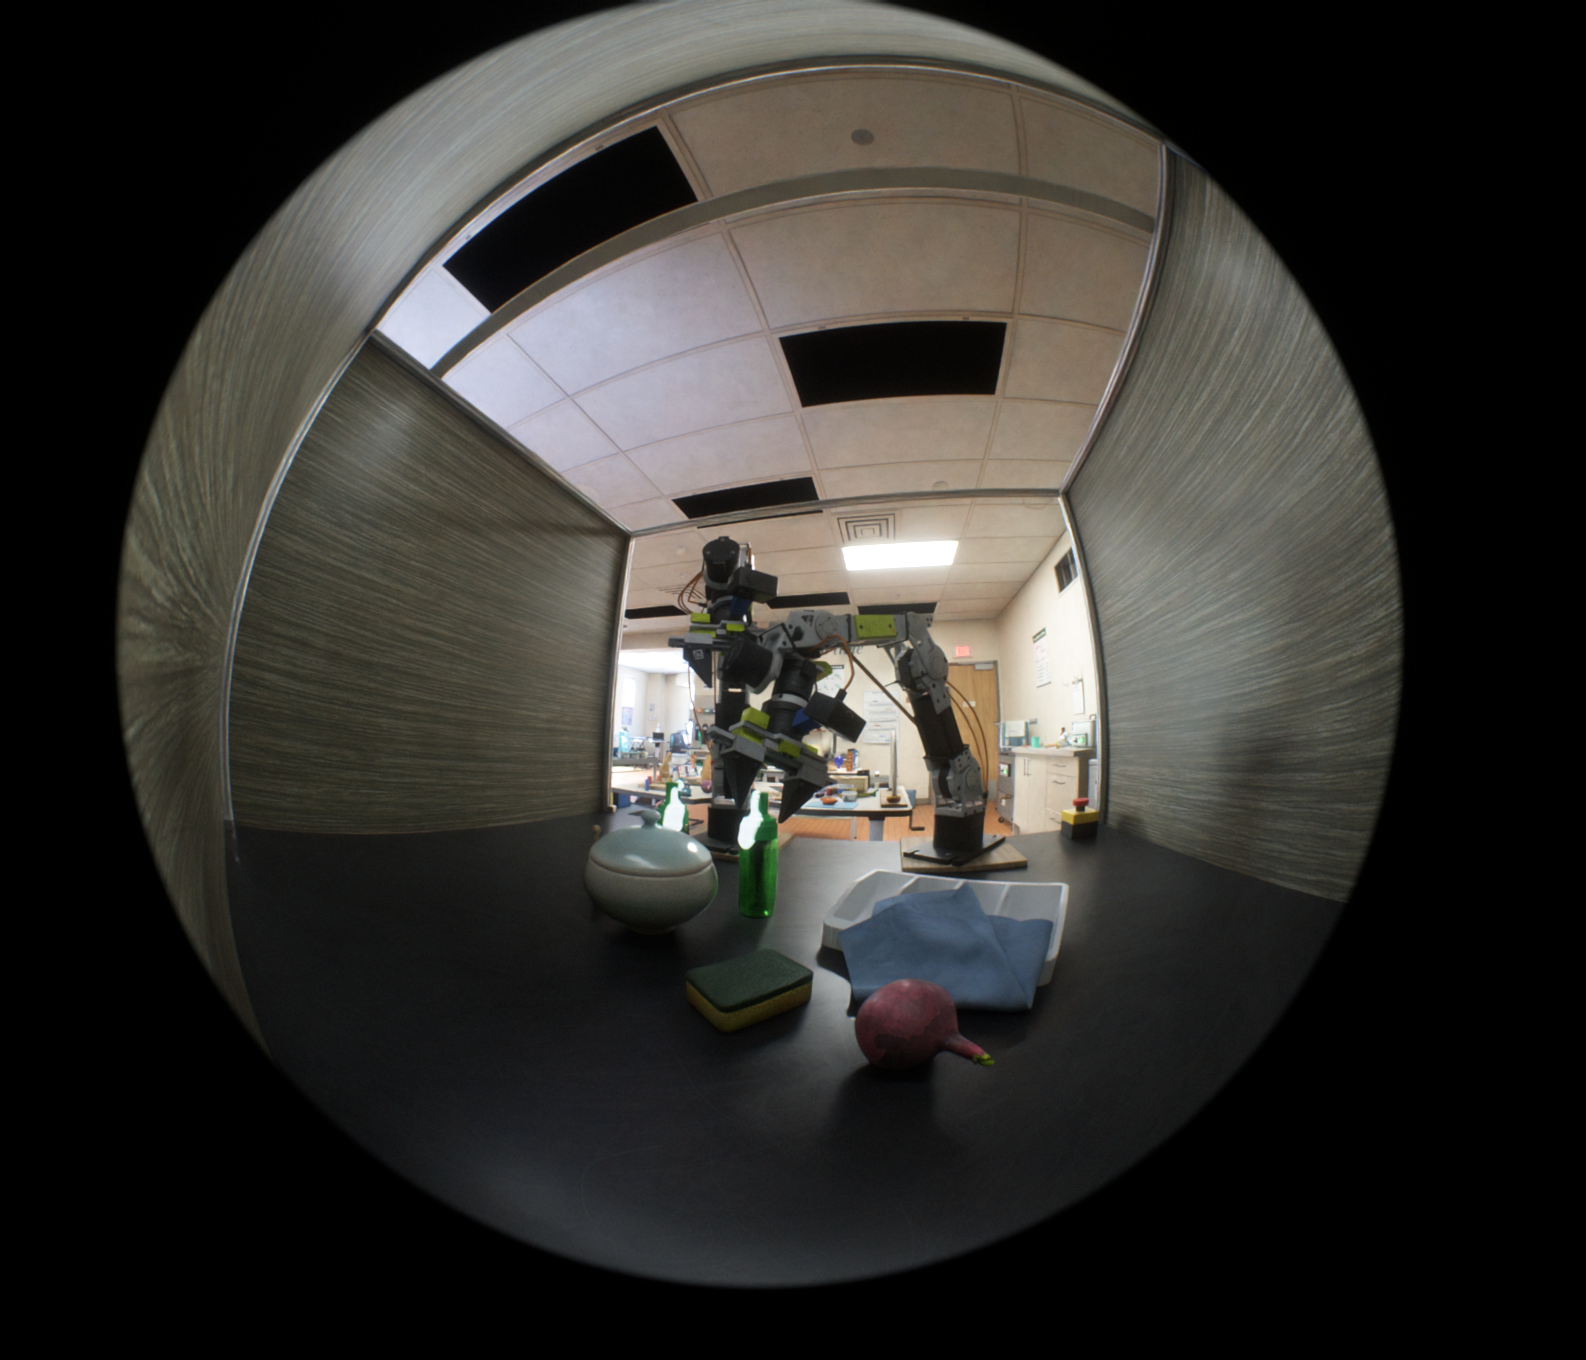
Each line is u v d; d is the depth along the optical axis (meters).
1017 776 3.223
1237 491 0.230
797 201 0.883
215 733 0.130
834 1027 0.215
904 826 4.196
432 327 1.163
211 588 0.081
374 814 0.426
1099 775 0.678
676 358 1.732
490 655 0.738
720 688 0.859
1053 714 3.551
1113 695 0.670
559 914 0.379
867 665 6.310
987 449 2.230
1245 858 0.176
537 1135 0.065
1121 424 0.495
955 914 0.315
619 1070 0.148
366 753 0.437
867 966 0.302
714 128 0.543
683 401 2.057
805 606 5.677
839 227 0.988
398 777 0.492
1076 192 0.150
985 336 1.393
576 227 0.905
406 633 0.542
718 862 0.680
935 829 0.680
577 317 1.394
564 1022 0.187
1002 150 0.415
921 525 3.329
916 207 0.824
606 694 1.118
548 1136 0.067
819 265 1.188
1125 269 0.665
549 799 0.859
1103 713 0.705
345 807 0.372
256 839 0.164
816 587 4.956
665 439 2.389
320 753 0.347
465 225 0.228
